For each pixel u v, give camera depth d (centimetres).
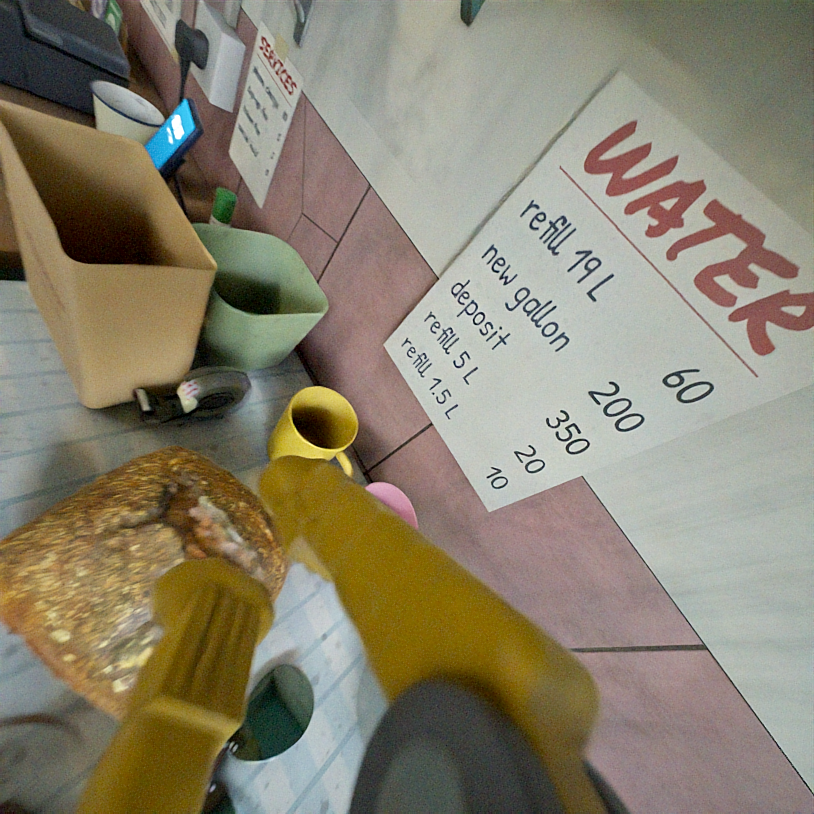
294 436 30.8
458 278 29.3
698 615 22.7
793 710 20.5
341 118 35.1
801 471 18.3
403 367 35.5
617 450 23.7
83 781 19.0
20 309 29.9
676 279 19.8
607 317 22.5
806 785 20.9
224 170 53.4
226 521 22.6
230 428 35.4
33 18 39.3
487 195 26.6
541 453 27.4
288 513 8.3
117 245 32.5
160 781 6.0
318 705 27.1
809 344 17.0
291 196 43.3
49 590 17.7
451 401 32.3
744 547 20.5
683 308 19.9
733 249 18.1
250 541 23.4
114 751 6.3
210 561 9.7
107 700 18.1
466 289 29.0
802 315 16.9
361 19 31.1
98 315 21.4
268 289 43.8
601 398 23.7
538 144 23.6
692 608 22.9
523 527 30.4
